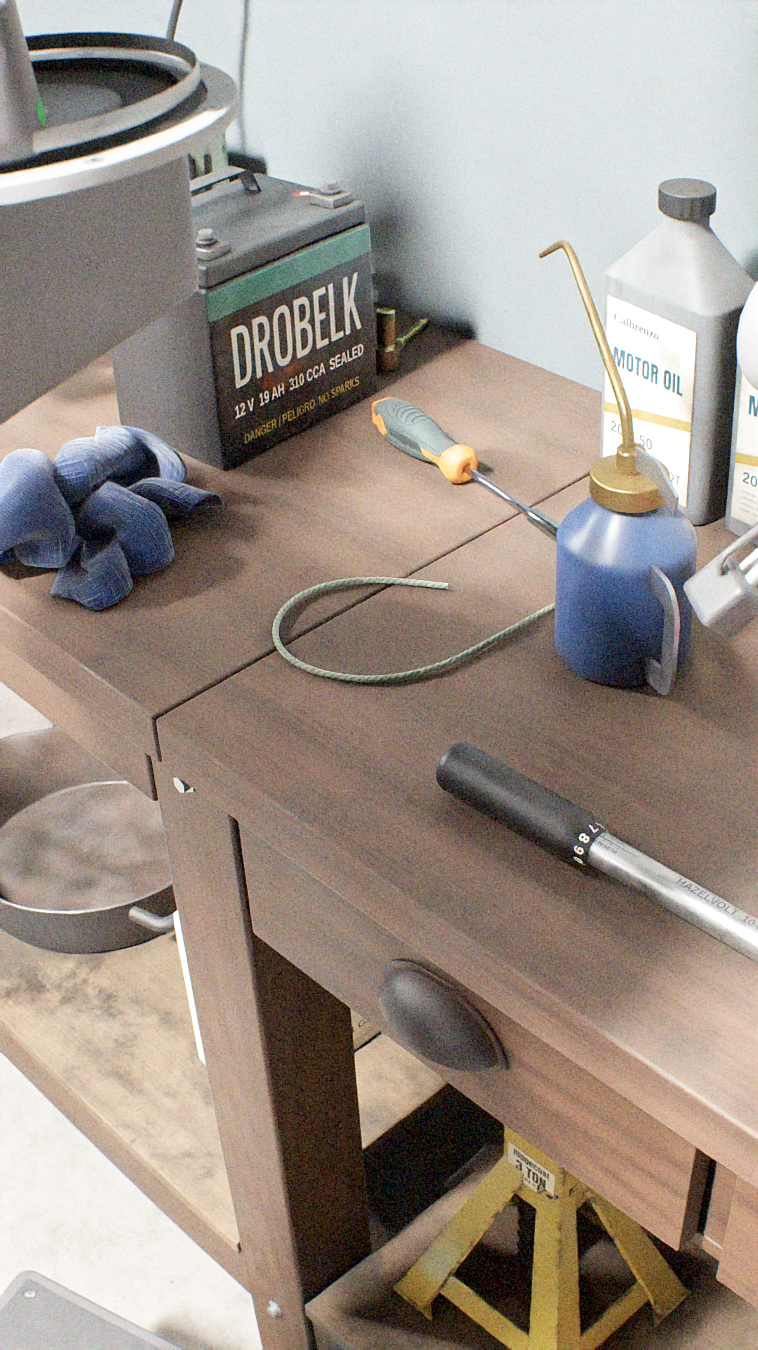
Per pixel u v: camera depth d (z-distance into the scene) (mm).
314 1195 1335
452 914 854
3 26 411
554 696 999
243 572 1122
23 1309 1380
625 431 947
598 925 843
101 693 1038
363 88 1367
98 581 1091
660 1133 843
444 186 1352
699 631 1048
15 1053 1740
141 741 1025
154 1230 1733
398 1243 1454
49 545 1111
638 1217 899
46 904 1822
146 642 1060
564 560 977
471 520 1165
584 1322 1376
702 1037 779
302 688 1015
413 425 1220
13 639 1108
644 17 1114
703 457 1113
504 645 1043
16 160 434
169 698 1012
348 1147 1339
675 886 831
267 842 958
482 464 1229
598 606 971
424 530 1156
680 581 968
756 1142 730
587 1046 800
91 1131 1660
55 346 495
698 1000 798
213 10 1463
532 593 1089
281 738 976
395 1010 950
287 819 925
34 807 1956
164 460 1216
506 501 1161
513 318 1367
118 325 520
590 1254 1435
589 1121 891
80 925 1716
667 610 935
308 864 931
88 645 1060
